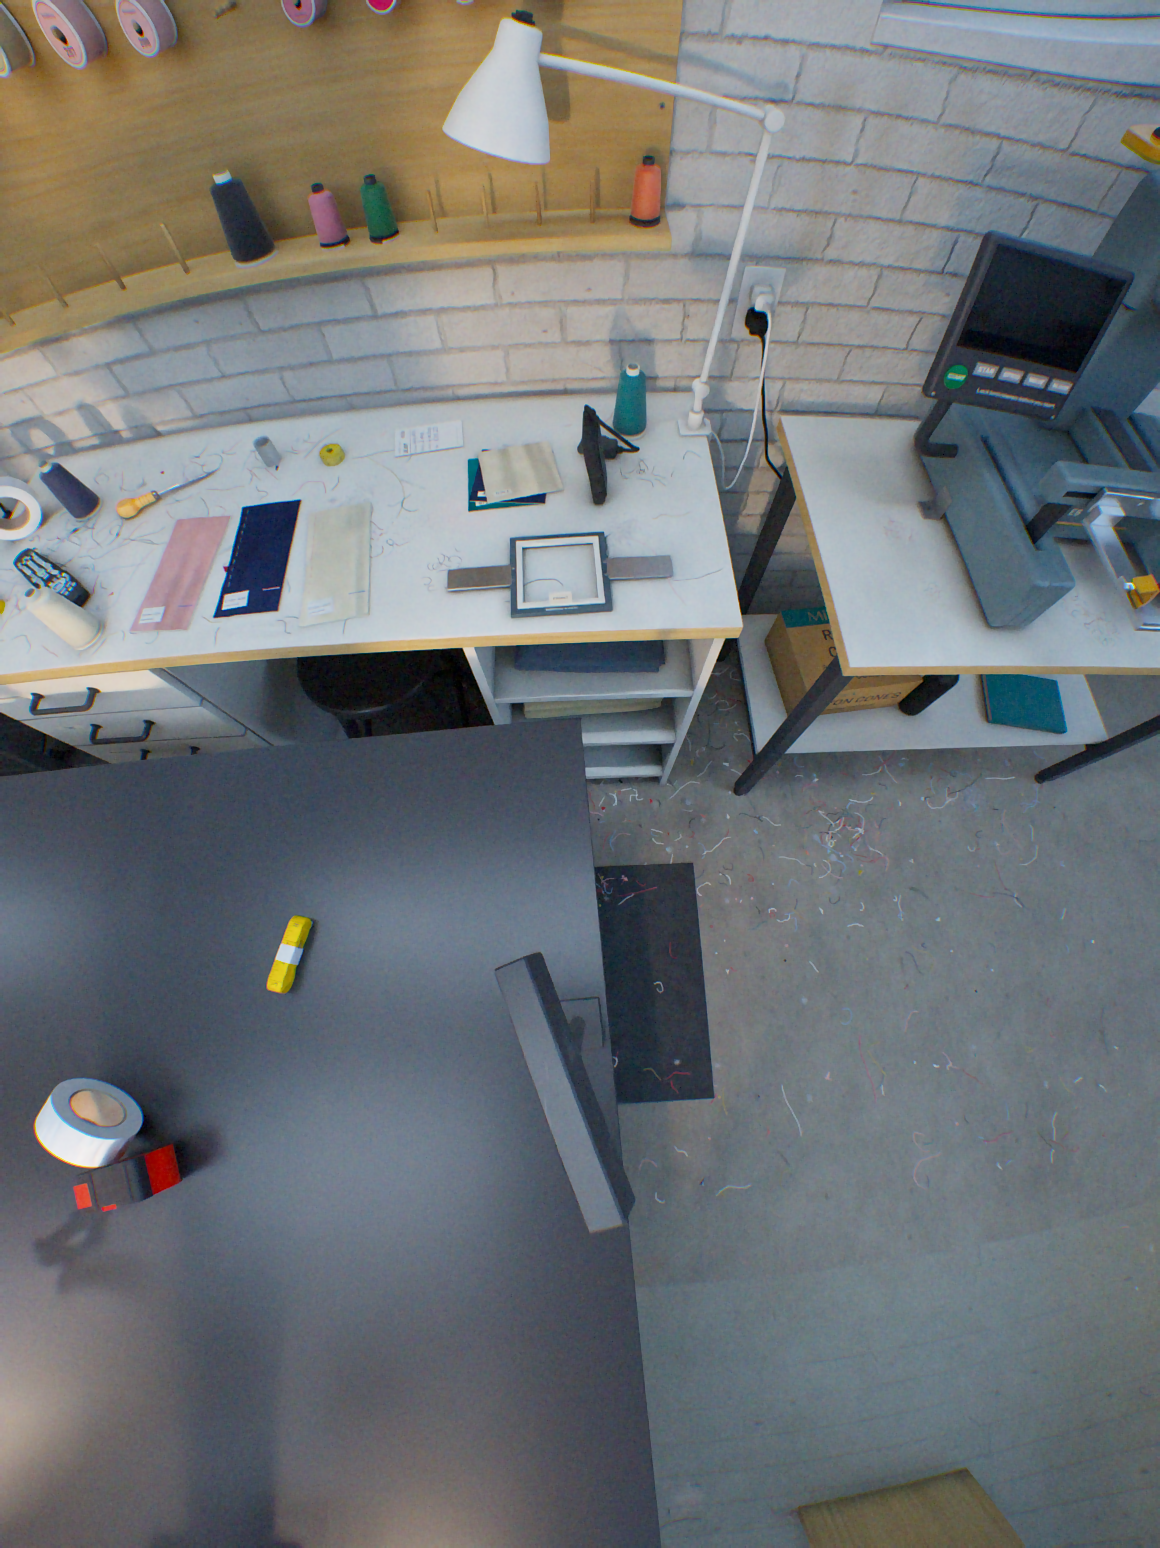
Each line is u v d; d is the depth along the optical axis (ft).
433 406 3.002
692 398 3.003
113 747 3.419
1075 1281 3.466
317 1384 1.610
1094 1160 3.784
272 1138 1.911
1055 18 1.537
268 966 2.134
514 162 1.875
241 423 3.008
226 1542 1.373
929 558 2.667
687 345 2.814
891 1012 4.251
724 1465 3.137
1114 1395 3.110
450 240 1.972
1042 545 2.232
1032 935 4.435
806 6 1.408
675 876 4.644
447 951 2.157
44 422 2.806
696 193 2.103
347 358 2.772
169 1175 1.739
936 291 2.463
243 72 1.423
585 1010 2.041
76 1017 2.049
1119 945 4.379
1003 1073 4.058
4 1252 1.696
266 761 2.449
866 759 5.019
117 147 1.547
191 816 2.359
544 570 2.558
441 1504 1.465
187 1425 1.519
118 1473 1.432
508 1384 1.630
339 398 3.000
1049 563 2.181
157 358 2.598
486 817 2.349
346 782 2.410
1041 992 4.268
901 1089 4.046
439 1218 1.826
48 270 1.916
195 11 1.253
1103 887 4.564
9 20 1.224
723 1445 3.192
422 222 2.048
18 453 2.965
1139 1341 3.240
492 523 2.667
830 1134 3.949
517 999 1.080
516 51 1.259
